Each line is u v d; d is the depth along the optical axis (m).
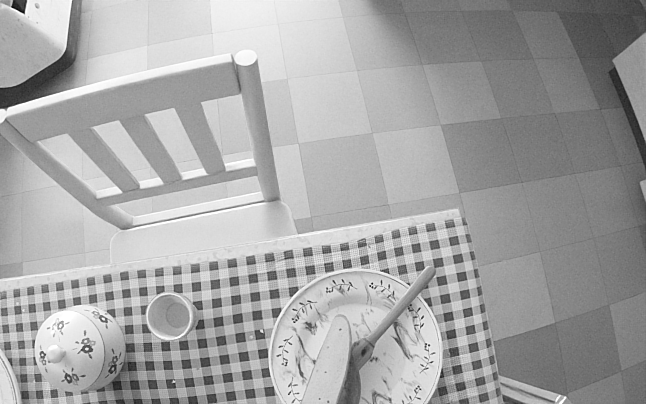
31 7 1.073
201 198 1.237
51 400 0.392
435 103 1.361
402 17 1.448
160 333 0.369
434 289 0.448
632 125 1.387
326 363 0.384
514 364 1.157
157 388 0.406
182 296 0.370
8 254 1.154
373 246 0.457
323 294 0.425
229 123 1.303
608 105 1.417
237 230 0.757
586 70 1.452
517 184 1.305
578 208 1.298
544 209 1.289
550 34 1.484
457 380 0.424
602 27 1.524
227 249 0.449
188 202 1.232
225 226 0.757
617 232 1.284
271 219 0.765
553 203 1.296
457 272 0.451
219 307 0.427
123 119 0.467
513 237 1.258
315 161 1.285
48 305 0.419
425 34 1.434
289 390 0.398
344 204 1.256
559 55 1.459
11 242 1.164
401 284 0.430
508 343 1.173
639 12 1.579
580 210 1.296
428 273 0.425
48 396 0.393
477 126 1.349
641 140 1.354
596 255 1.259
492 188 1.296
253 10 1.421
